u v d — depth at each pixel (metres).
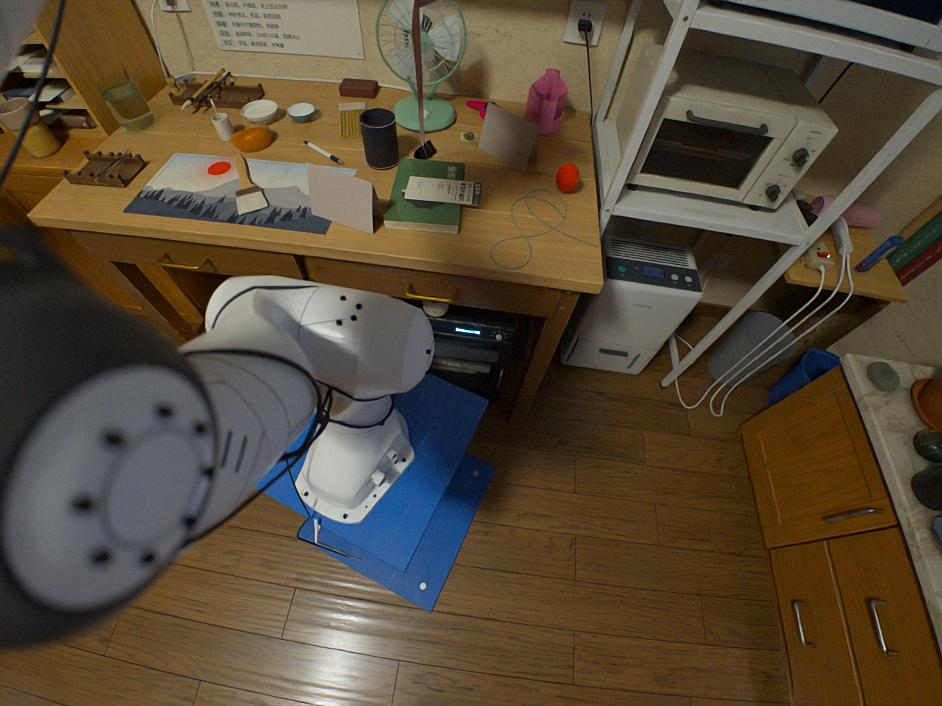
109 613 0.106
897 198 1.103
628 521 1.222
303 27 0.951
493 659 1.019
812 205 1.071
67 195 0.776
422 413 0.754
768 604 1.113
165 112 0.954
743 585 1.138
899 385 0.859
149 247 0.805
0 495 0.076
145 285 0.999
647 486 1.282
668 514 1.239
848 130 0.975
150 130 0.909
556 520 1.214
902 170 1.031
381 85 1.053
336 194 0.718
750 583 1.141
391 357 0.386
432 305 0.975
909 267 1.110
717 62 0.801
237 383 0.247
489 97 1.055
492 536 1.180
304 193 0.803
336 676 0.980
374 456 0.616
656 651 1.043
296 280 0.420
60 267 0.108
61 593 0.088
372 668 0.994
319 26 0.946
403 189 0.795
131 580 0.108
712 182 0.864
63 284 0.103
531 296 0.790
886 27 0.521
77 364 0.092
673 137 0.842
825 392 0.999
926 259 1.065
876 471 0.829
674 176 0.865
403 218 0.749
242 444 0.235
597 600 1.104
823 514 0.949
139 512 0.102
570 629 1.064
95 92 0.873
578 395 1.443
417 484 0.685
